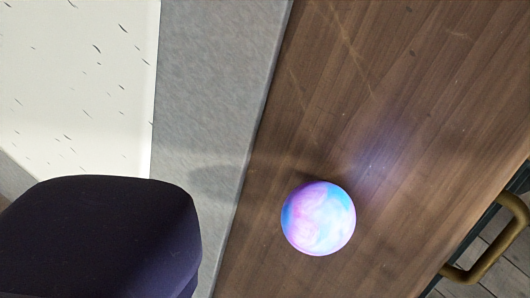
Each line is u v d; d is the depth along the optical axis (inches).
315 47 21.75
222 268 31.14
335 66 21.73
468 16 18.50
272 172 25.94
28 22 28.30
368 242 25.21
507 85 18.97
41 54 29.02
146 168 29.43
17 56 30.04
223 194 27.62
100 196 6.19
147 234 5.82
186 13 23.41
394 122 21.68
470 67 19.27
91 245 5.75
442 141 21.10
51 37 28.04
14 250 5.77
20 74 30.68
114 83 27.48
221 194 27.69
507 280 94.82
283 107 23.86
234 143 25.64
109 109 28.58
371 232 24.85
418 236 23.73
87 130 30.25
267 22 21.76
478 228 71.62
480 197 21.48
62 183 6.36
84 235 5.84
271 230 27.82
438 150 21.36
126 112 28.07
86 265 5.60
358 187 24.00
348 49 21.13
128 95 27.41
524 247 90.29
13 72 30.89
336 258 26.62
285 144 24.77
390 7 19.59
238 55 23.17
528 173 73.80
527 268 91.87
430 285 69.54
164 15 24.01
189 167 27.86
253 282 30.44
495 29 18.29
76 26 26.83
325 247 23.80
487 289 97.80
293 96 23.34
